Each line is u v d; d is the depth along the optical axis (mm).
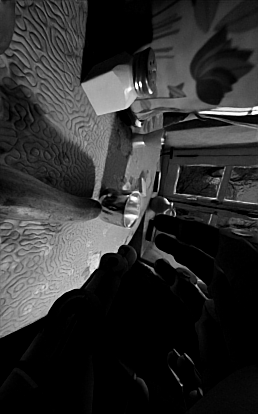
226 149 880
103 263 80
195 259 78
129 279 1254
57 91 151
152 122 424
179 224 82
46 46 134
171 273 94
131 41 181
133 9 171
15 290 154
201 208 1035
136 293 1078
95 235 272
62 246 202
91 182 231
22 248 152
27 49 121
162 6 156
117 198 239
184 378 105
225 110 200
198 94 189
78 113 181
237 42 134
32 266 166
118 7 175
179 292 84
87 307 51
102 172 252
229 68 150
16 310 160
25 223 149
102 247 306
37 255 169
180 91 196
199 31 144
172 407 560
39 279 179
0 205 94
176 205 1148
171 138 853
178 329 845
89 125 202
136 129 338
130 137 319
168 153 877
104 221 282
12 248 143
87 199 192
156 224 94
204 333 59
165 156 1096
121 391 716
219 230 59
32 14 119
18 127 127
